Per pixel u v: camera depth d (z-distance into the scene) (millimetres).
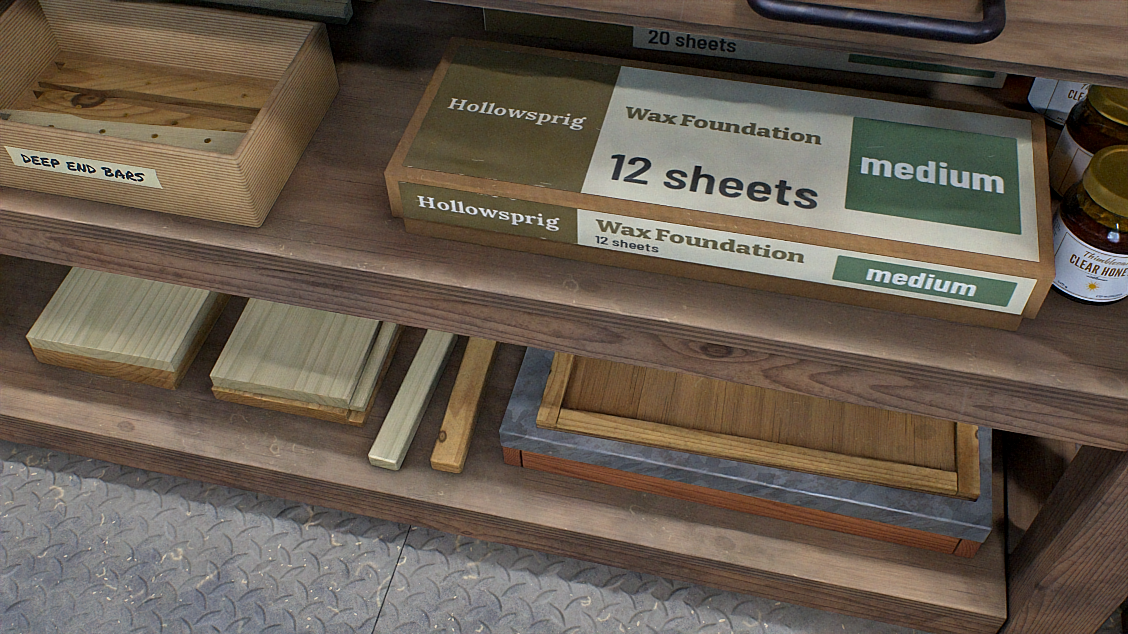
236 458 1101
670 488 1047
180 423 1130
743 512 1050
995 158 771
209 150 855
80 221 843
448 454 1077
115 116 899
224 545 1182
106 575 1162
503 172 772
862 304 769
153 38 935
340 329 1157
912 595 991
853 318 765
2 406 1148
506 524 1062
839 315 767
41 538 1192
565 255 804
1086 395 723
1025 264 706
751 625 1112
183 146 859
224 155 784
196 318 1150
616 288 787
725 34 571
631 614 1122
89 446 1155
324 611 1131
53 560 1174
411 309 830
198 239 827
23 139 817
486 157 782
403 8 1015
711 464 1014
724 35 572
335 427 1123
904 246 719
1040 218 733
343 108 924
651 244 764
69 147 812
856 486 996
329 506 1128
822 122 799
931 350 745
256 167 810
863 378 767
